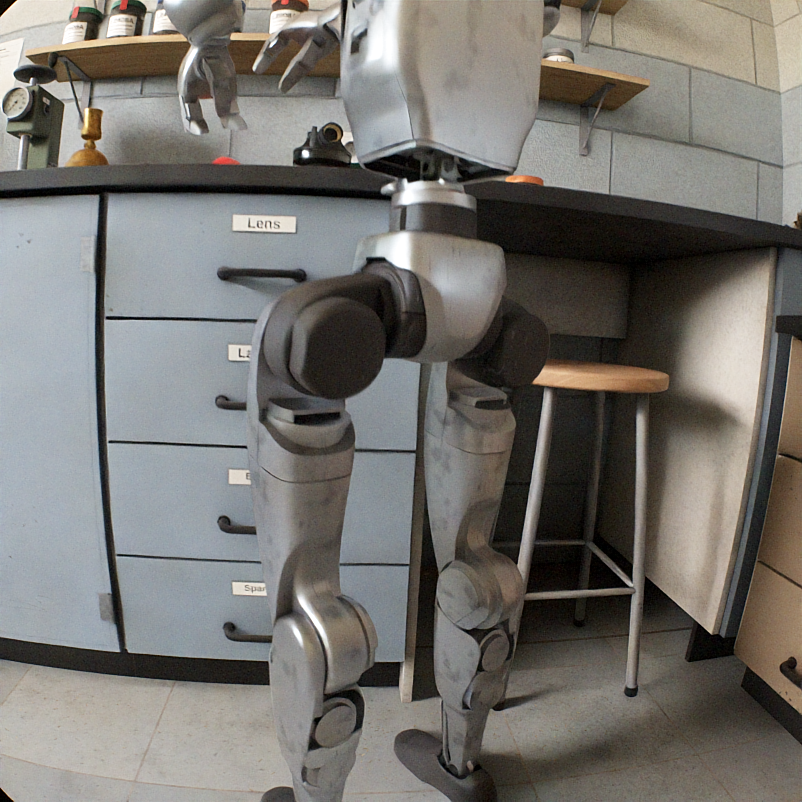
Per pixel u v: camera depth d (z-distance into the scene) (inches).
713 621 39.37
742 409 38.06
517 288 54.41
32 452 30.84
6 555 31.59
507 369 23.55
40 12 45.67
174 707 34.16
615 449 58.07
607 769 30.42
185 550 32.96
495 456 25.66
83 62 43.65
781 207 58.41
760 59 55.24
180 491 32.36
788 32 52.37
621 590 37.13
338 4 28.18
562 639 46.06
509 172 21.29
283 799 26.23
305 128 51.62
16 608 32.20
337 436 20.45
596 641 45.72
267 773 29.32
